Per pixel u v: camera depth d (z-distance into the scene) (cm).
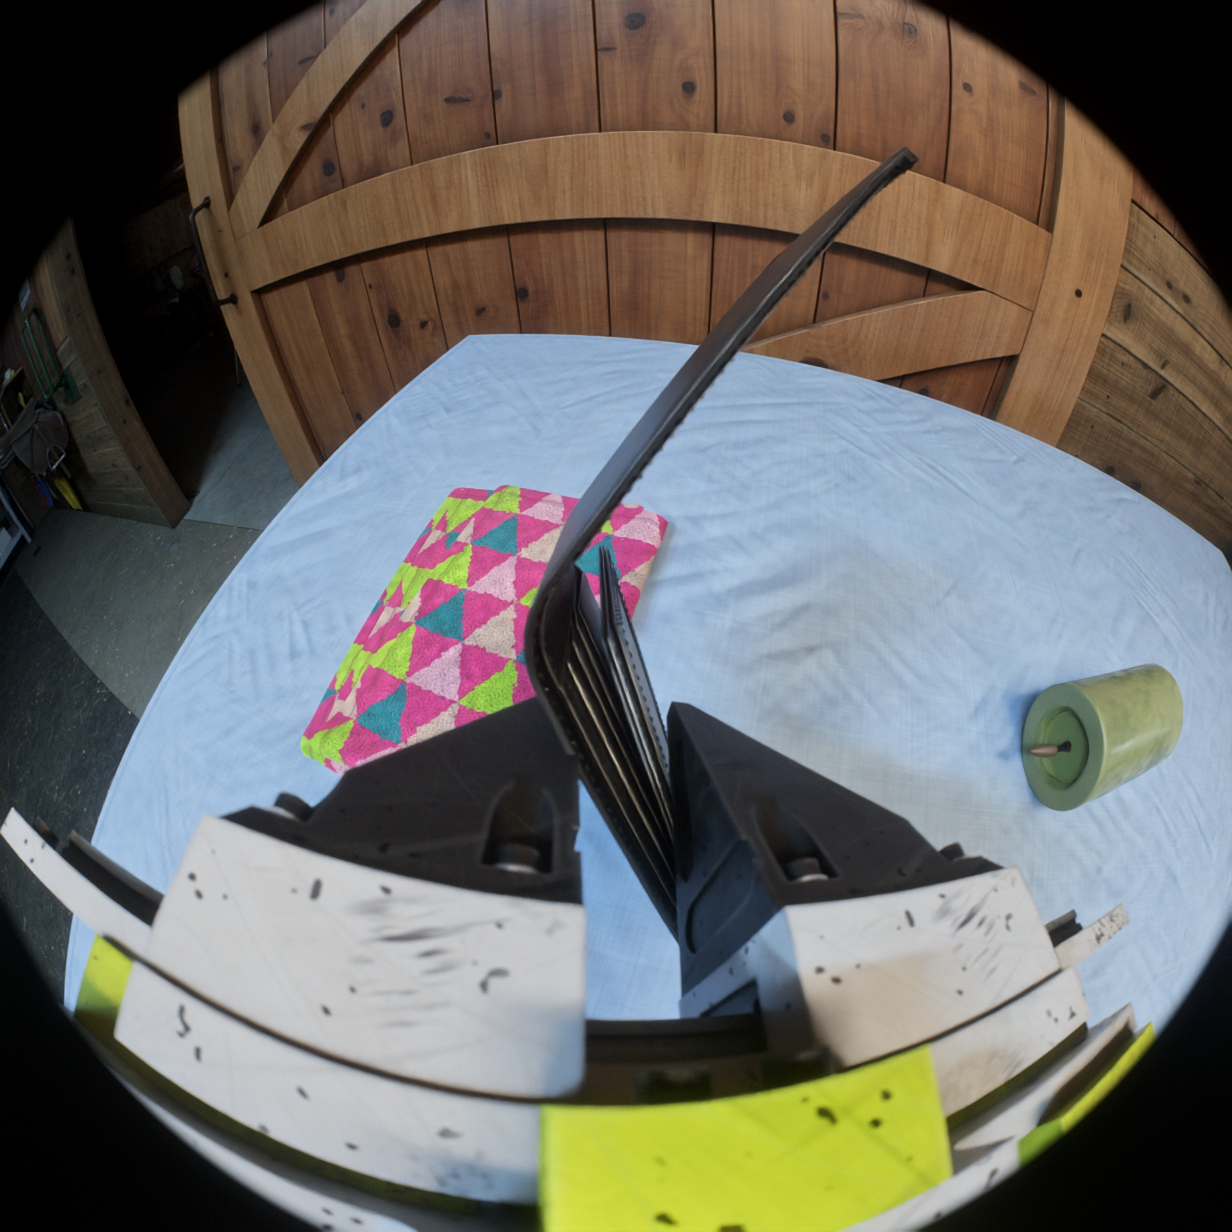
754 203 43.2
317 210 49.2
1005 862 19.1
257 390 84.2
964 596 30.4
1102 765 15.4
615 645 8.3
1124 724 15.6
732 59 27.5
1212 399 28.5
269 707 26.8
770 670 27.7
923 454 41.0
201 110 22.3
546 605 7.4
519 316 66.5
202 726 25.7
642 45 27.7
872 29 16.7
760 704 26.5
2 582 182.9
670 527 34.9
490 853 5.2
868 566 32.3
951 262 39.7
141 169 123.3
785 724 25.6
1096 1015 10.5
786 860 6.0
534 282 60.9
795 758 24.4
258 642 30.0
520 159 43.1
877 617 29.6
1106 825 18.5
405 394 50.8
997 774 22.4
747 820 6.3
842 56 22.4
